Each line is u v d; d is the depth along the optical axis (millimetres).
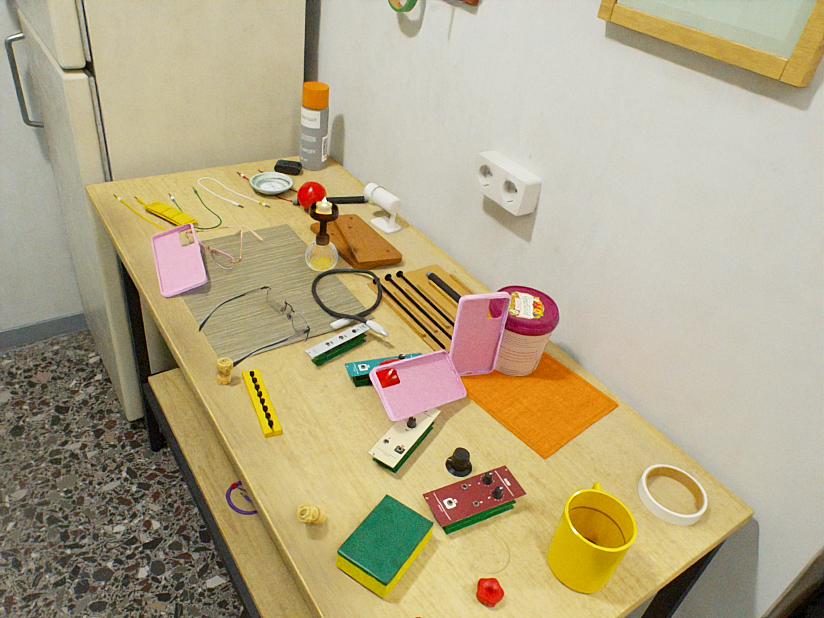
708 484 909
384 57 1373
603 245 1005
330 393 960
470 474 869
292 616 1242
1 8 1646
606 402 1018
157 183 1421
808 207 743
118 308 1651
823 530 824
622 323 1012
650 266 942
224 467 1503
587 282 1052
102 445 1874
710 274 866
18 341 2157
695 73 814
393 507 772
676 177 872
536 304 1018
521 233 1154
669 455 945
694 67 814
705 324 891
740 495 912
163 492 1772
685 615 1055
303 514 743
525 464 896
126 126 1412
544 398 1007
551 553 761
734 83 777
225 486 1461
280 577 1302
